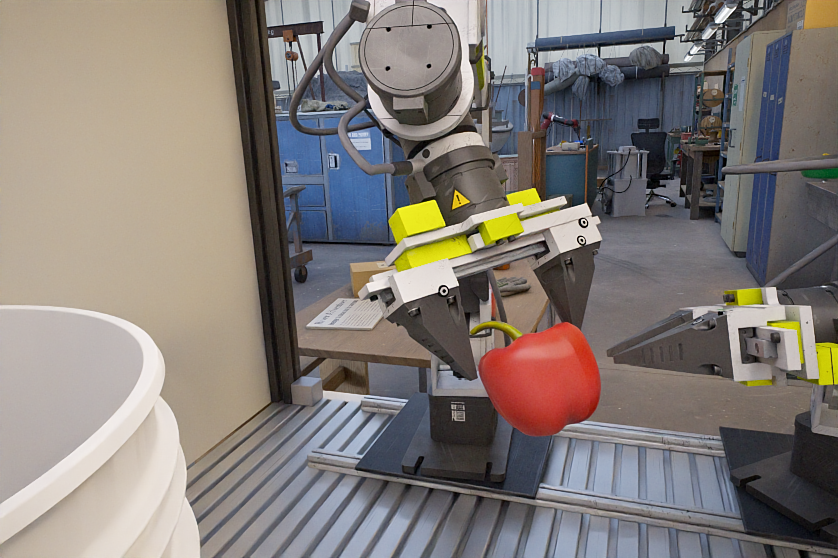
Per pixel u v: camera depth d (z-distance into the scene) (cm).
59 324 32.1
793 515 62.8
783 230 425.7
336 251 662.0
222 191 87.4
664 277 498.5
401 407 94.4
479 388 77.2
